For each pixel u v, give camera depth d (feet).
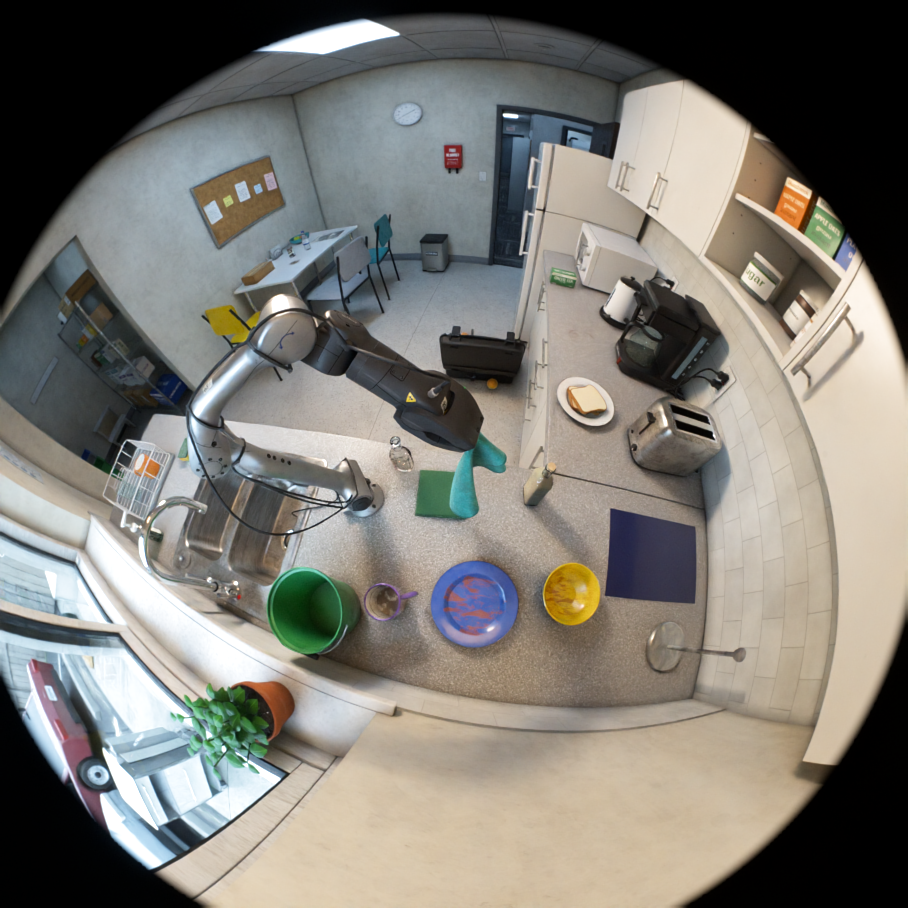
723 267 1.065
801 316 0.579
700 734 0.894
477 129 3.846
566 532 2.285
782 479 1.230
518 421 6.216
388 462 2.579
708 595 1.942
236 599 1.945
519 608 2.079
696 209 0.915
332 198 6.724
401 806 0.561
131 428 7.191
